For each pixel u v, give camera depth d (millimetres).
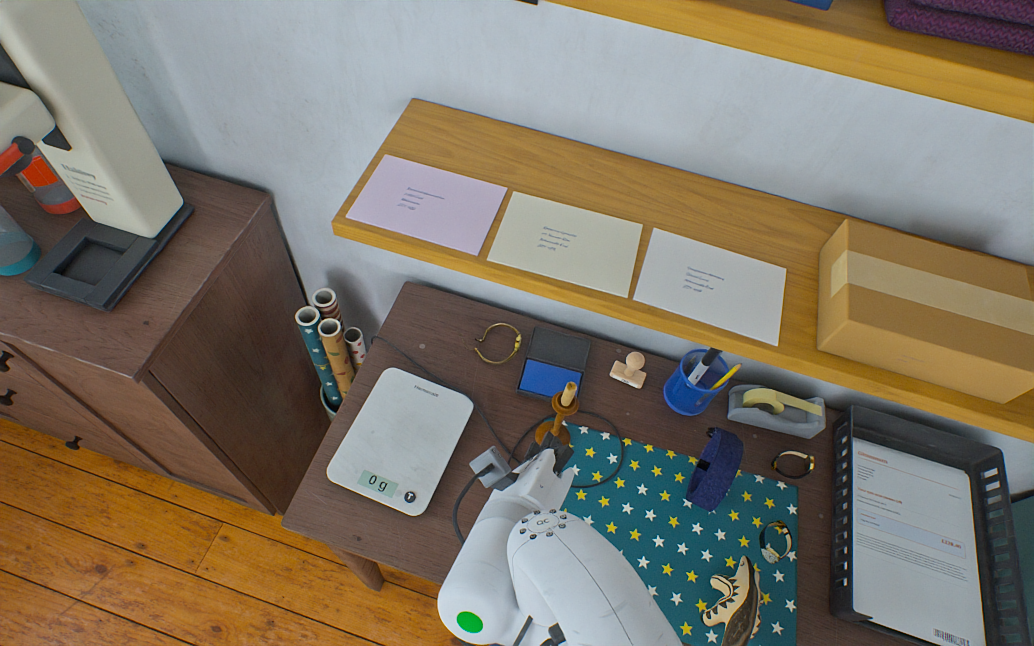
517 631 530
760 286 676
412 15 714
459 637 550
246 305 1115
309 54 808
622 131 757
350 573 1568
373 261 1173
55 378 1088
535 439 997
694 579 894
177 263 965
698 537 928
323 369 1279
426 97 808
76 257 940
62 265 921
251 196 1053
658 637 420
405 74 787
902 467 1007
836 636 865
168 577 1529
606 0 388
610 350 1101
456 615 537
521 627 527
